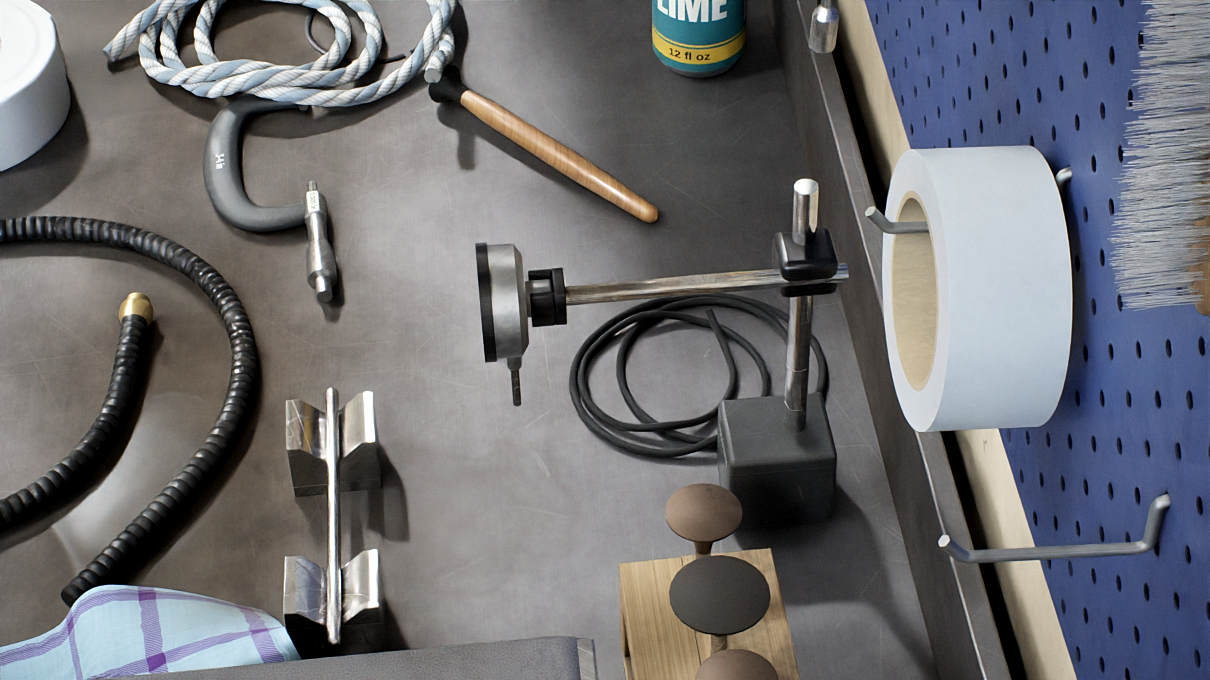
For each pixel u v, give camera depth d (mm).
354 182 1475
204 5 1606
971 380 854
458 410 1318
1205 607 738
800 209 1110
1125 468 818
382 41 1589
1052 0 865
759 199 1452
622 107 1526
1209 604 737
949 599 1118
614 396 1323
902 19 1162
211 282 1383
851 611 1200
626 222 1438
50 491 1263
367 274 1408
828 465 1214
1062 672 1037
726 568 1048
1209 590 733
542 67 1562
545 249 1421
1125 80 777
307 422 1264
